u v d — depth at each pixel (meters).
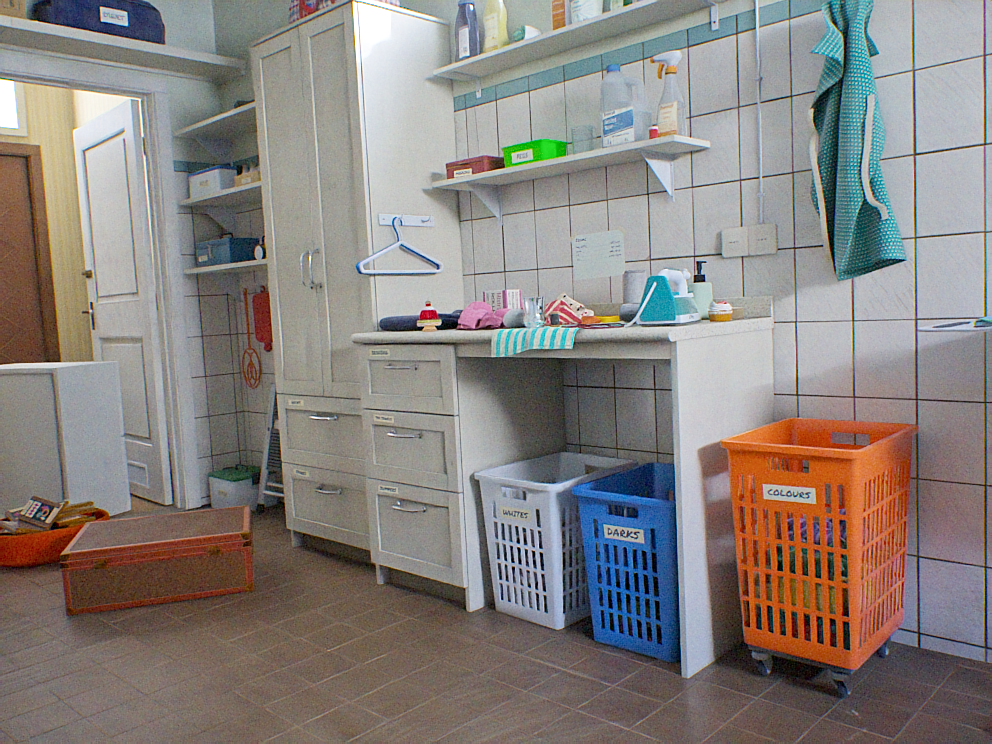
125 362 4.579
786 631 2.026
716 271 2.532
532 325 2.361
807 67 2.288
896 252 2.127
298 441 3.373
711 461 2.189
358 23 2.891
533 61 2.933
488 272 3.178
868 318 2.241
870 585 2.000
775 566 2.022
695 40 2.506
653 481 2.640
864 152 2.097
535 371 2.860
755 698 2.012
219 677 2.280
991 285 2.037
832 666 1.972
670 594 2.191
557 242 2.937
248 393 4.457
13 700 2.204
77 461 4.062
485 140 3.123
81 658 2.457
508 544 2.571
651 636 2.261
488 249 3.166
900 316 2.186
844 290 2.278
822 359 2.337
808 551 1.961
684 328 2.072
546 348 2.234
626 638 2.307
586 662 2.254
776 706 1.966
